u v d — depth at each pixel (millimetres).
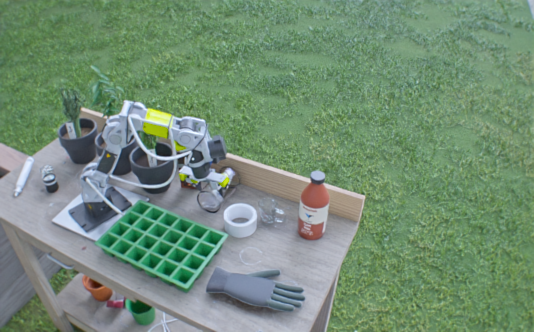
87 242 1285
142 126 1184
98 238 1287
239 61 4394
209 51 4627
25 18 5637
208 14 5573
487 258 2384
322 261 1260
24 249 1559
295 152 3194
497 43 5218
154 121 1182
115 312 1873
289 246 1305
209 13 5571
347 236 1342
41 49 4675
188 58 4473
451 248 2444
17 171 1547
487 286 2239
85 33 5102
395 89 4009
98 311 1870
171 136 1198
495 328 2020
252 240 1320
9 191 1454
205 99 3751
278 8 5829
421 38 5144
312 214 1257
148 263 1204
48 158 1617
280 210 1429
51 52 4643
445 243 2500
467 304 2143
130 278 1187
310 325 1091
